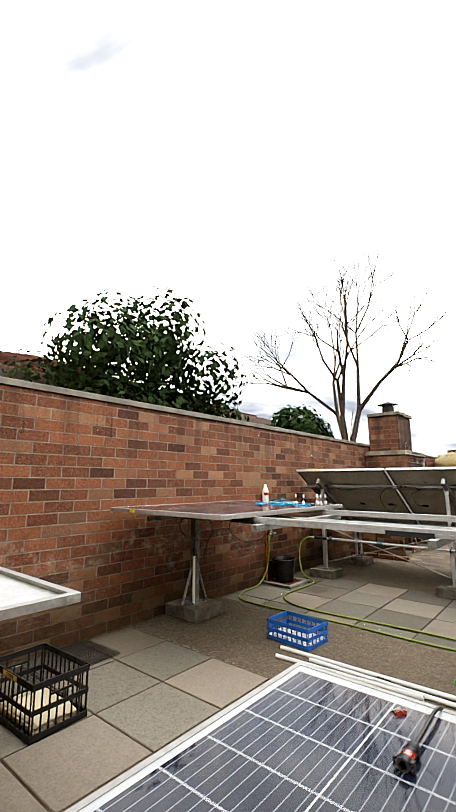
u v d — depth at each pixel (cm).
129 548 343.7
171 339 557.9
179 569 382.8
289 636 294.3
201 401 638.5
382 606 389.4
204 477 423.0
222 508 316.0
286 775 51.8
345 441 692.5
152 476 371.3
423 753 56.1
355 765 53.7
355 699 69.9
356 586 462.2
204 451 427.6
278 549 509.0
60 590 142.7
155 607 356.9
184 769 52.8
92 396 331.5
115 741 185.5
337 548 629.2
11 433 282.0
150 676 248.6
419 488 468.0
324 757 55.2
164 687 234.3
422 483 469.3
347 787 49.8
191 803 47.2
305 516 567.8
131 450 357.0
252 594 428.0
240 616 357.0
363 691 72.6
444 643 299.5
